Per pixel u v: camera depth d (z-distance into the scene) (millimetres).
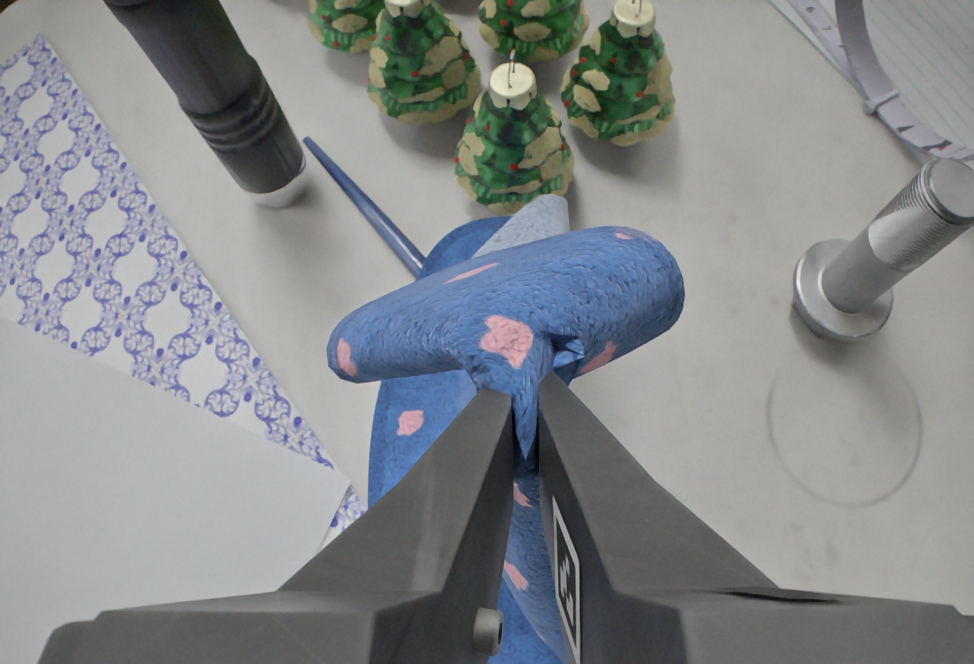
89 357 242
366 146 241
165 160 245
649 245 129
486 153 203
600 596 82
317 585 77
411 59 202
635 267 125
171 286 242
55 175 245
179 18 139
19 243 245
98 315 243
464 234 229
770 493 234
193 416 240
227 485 239
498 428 103
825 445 233
